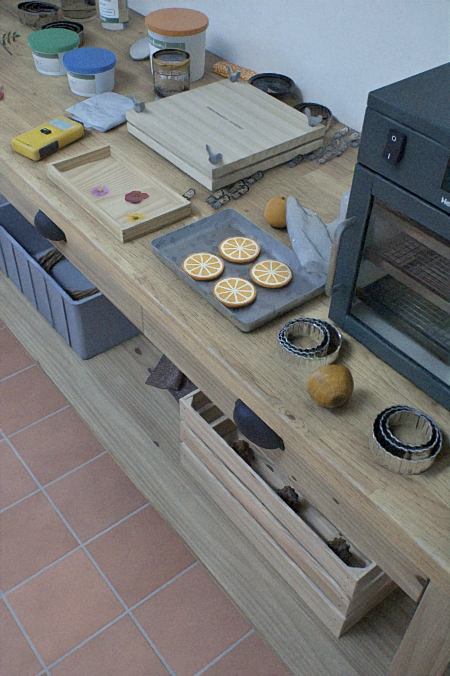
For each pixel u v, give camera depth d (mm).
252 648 1497
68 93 1447
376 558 880
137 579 1602
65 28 1623
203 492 1538
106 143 1304
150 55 1495
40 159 1255
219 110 1309
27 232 2065
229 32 1550
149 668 1462
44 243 2127
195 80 1508
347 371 830
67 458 1837
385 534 768
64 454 1846
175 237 1074
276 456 979
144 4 1760
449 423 841
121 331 1837
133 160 1213
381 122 734
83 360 1817
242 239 1083
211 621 1537
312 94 1427
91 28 1702
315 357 895
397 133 717
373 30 1243
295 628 1328
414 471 783
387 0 1195
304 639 1313
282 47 1439
